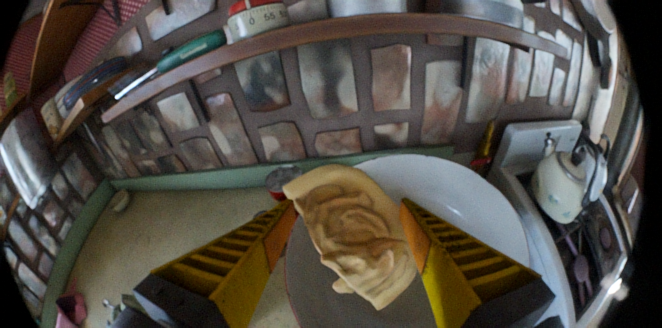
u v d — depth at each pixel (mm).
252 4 165
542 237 233
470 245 67
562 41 192
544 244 220
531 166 386
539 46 112
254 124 478
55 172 233
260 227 99
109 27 275
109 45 308
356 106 428
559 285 127
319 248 114
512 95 352
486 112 395
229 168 558
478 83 355
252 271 74
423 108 421
